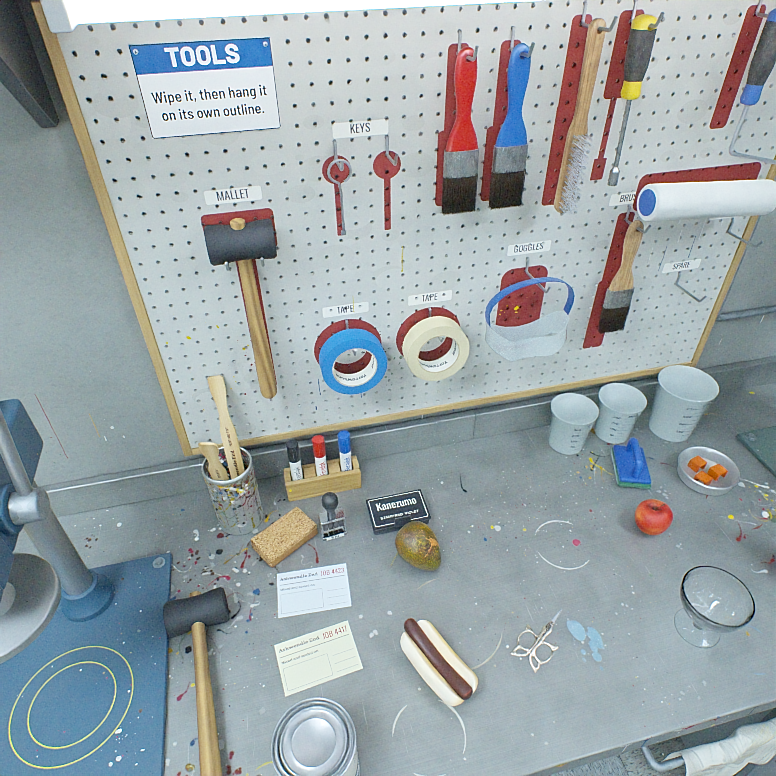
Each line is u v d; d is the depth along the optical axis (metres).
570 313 1.153
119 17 0.553
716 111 0.954
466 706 0.895
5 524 0.672
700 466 1.227
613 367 1.282
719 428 1.344
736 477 1.201
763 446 1.284
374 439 1.248
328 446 1.228
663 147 0.973
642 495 1.200
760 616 1.000
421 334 1.021
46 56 0.721
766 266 1.237
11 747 0.848
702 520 1.151
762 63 0.854
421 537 1.030
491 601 1.026
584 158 0.872
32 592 0.721
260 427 1.147
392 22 0.764
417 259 1.000
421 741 0.859
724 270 1.179
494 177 0.882
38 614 0.702
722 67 0.910
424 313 1.069
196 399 1.068
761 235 1.179
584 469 1.254
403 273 1.036
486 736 0.864
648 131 0.949
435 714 0.887
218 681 0.927
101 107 0.746
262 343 0.971
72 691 0.906
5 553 0.678
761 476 1.235
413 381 1.167
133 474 1.156
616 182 0.930
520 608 1.015
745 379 1.425
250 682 0.925
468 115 0.819
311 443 1.215
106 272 0.908
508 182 0.893
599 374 1.285
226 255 0.844
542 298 1.113
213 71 0.749
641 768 1.601
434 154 0.887
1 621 0.691
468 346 1.061
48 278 0.892
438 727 0.873
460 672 0.896
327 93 0.799
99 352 0.991
